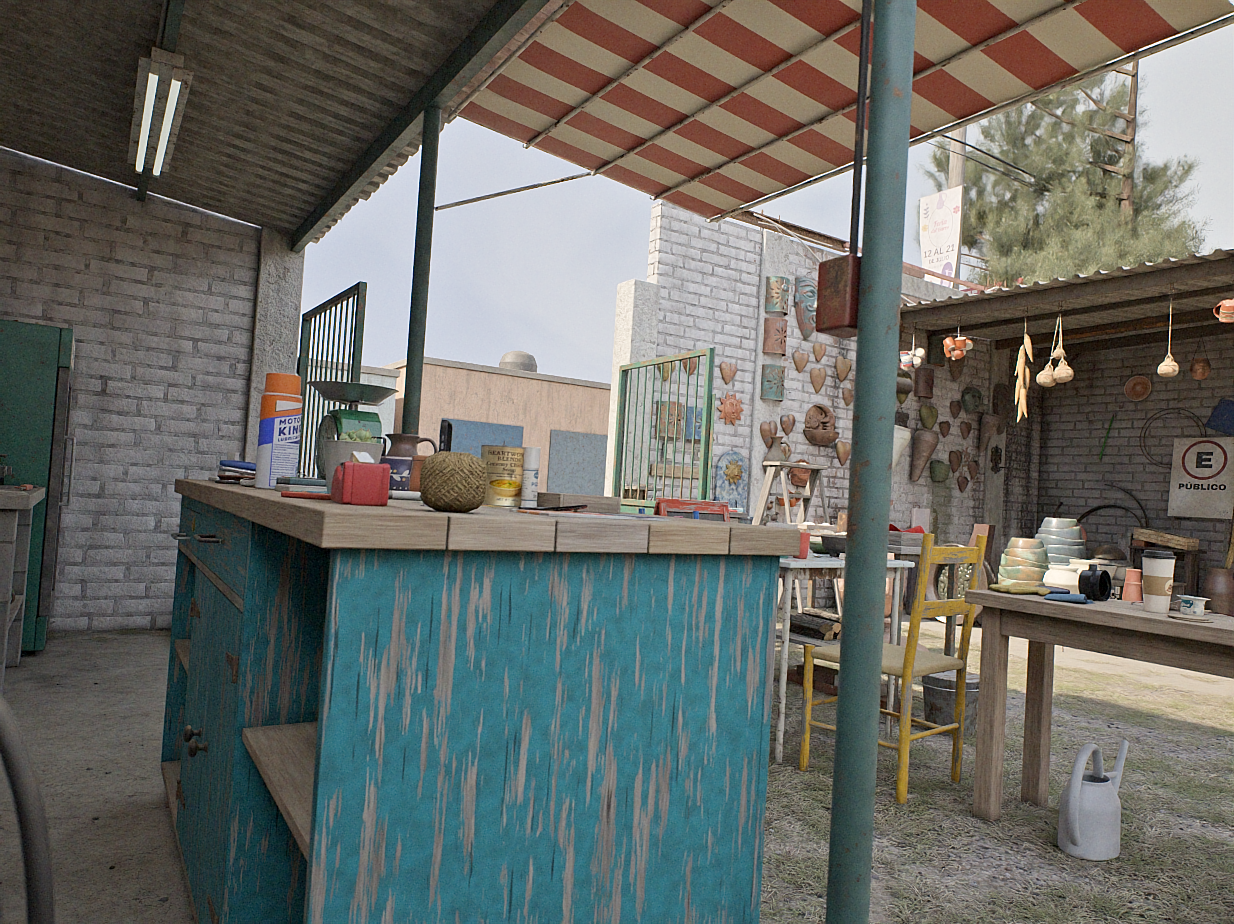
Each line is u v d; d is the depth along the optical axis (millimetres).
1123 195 11860
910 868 2170
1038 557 6458
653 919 1111
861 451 1170
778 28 2244
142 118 3396
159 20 2848
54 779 2407
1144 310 7312
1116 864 2268
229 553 1525
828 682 4101
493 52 2560
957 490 8614
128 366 4588
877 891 2028
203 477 4793
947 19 2109
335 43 2829
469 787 966
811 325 7311
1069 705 4165
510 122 2977
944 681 3468
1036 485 9401
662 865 1118
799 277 7297
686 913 1141
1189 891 2119
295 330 5013
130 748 2709
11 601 3218
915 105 2522
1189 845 2438
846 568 1181
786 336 7115
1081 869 2231
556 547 1005
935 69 2299
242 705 1338
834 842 1162
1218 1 1924
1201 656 2088
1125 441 8649
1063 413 9228
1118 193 11908
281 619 1369
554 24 2370
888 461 1166
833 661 2853
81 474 4473
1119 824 2335
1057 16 2045
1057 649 6017
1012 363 9131
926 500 8344
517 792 1000
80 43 3085
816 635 4212
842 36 2237
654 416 6520
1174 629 2100
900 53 1179
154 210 4649
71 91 3513
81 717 3003
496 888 986
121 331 4571
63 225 4420
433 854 943
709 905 1163
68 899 1756
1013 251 11677
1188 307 7186
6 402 3798
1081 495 8995
